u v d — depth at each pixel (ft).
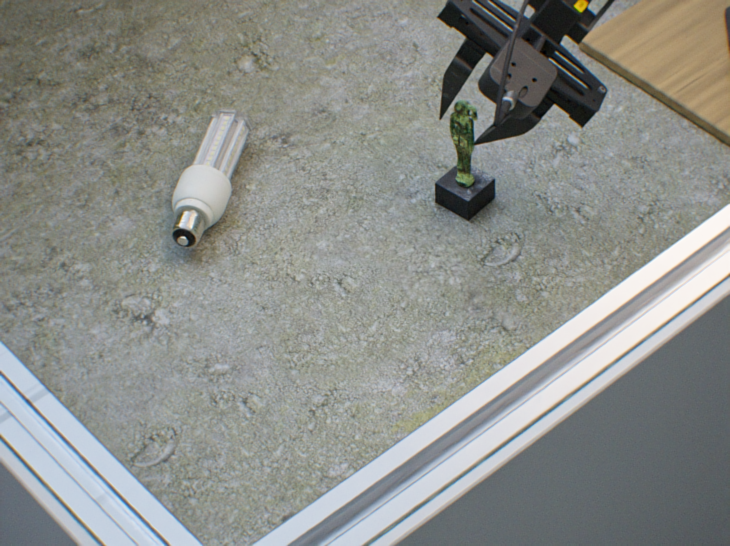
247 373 4.827
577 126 5.463
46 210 5.303
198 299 5.025
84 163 5.441
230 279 5.073
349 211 5.244
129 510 2.223
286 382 4.800
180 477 4.590
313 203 5.274
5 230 5.252
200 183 5.126
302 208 5.261
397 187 5.306
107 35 5.876
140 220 5.256
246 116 5.557
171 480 4.584
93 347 4.914
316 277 5.065
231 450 4.646
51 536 2.273
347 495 2.217
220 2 5.971
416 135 5.463
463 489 2.216
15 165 5.450
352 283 5.043
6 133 5.556
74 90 5.686
